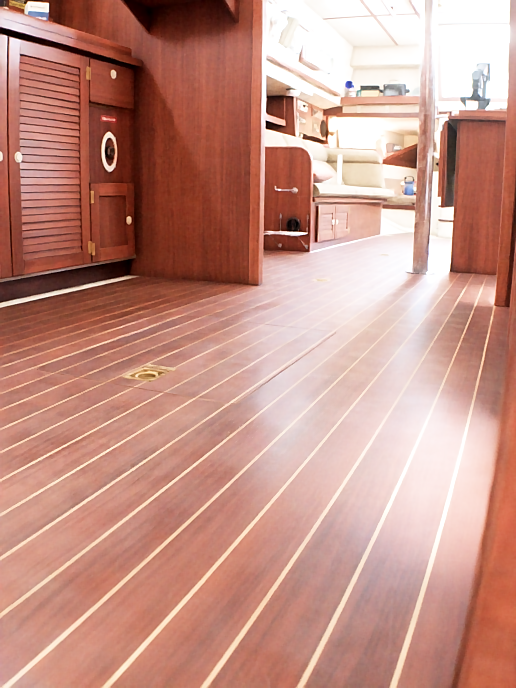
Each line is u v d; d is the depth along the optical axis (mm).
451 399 1032
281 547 588
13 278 1857
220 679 411
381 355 1315
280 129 5609
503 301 1932
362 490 708
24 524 609
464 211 2760
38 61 1803
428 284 2400
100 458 779
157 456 792
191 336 1460
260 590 519
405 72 6073
